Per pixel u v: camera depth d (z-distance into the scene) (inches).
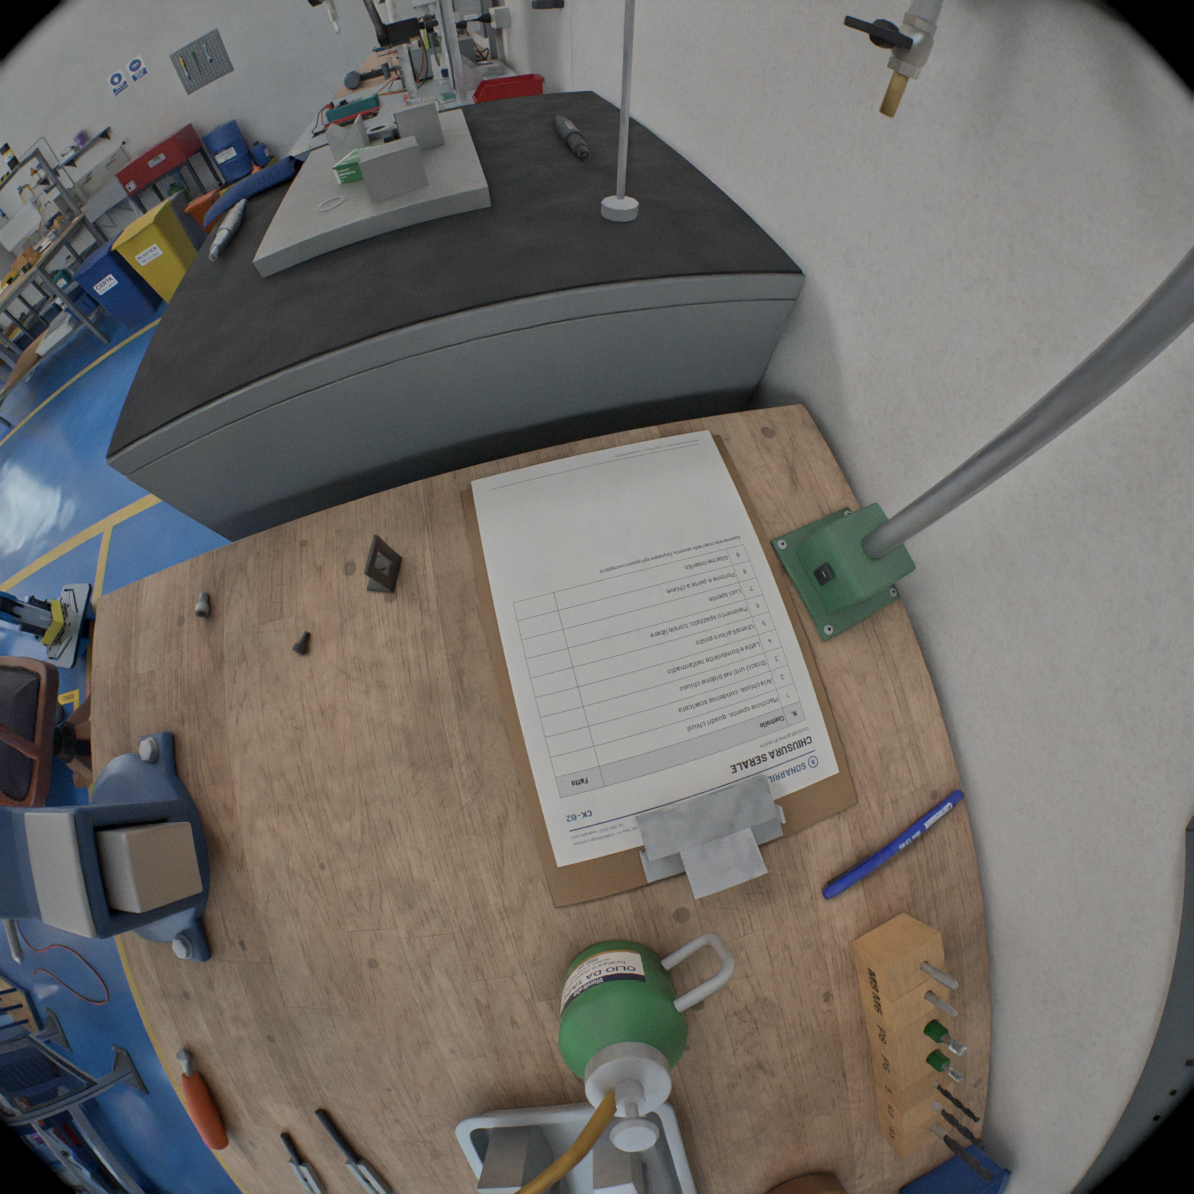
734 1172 6.12
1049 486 6.67
